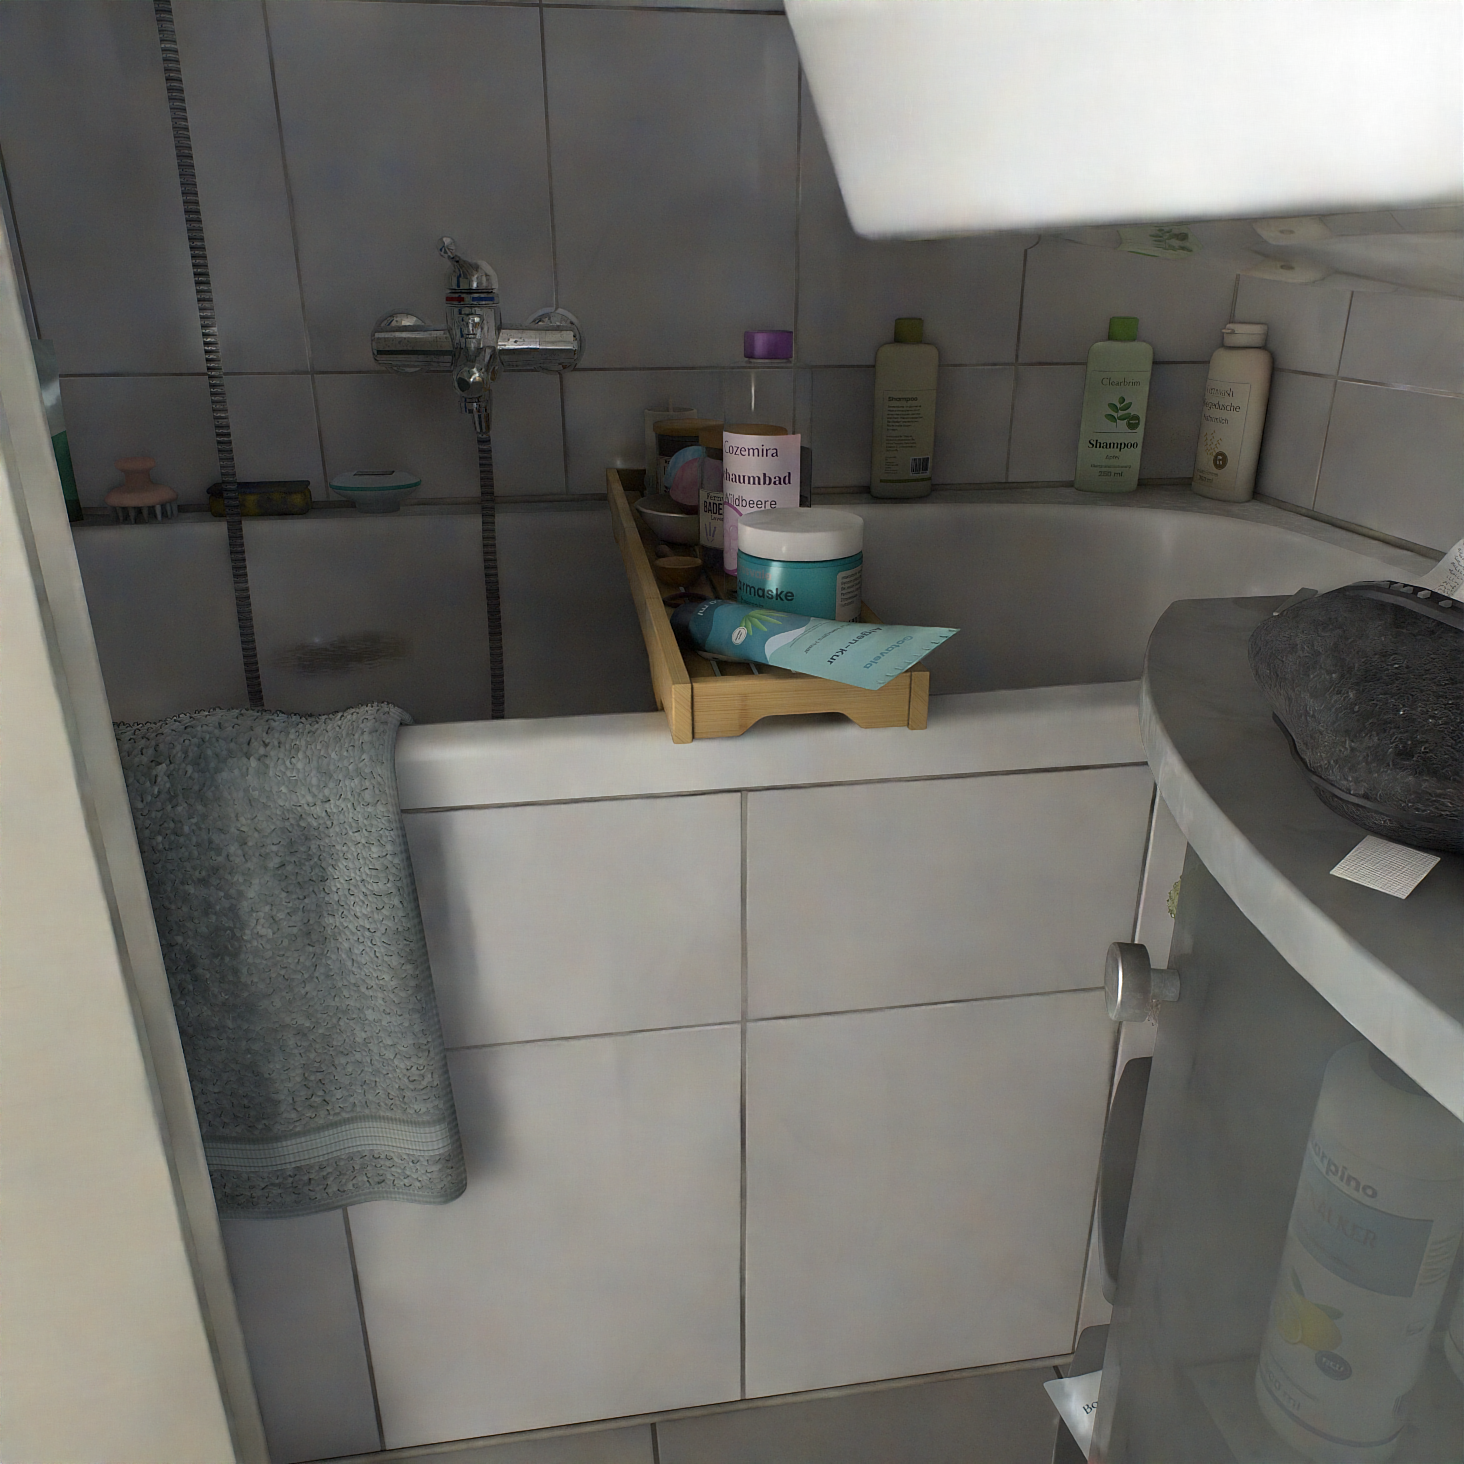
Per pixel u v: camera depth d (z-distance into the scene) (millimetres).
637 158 1170
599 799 650
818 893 696
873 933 713
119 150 1099
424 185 1150
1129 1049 779
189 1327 651
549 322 1192
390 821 615
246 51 1086
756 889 689
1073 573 1251
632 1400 827
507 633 1218
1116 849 718
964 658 1281
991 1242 825
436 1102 678
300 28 1086
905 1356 854
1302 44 177
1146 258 1285
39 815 528
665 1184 760
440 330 1123
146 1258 626
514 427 1247
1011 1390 858
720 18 1136
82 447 1189
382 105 1119
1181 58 209
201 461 1211
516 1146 730
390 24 1096
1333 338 1156
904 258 1245
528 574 1207
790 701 628
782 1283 808
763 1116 752
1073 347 1309
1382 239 232
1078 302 1291
